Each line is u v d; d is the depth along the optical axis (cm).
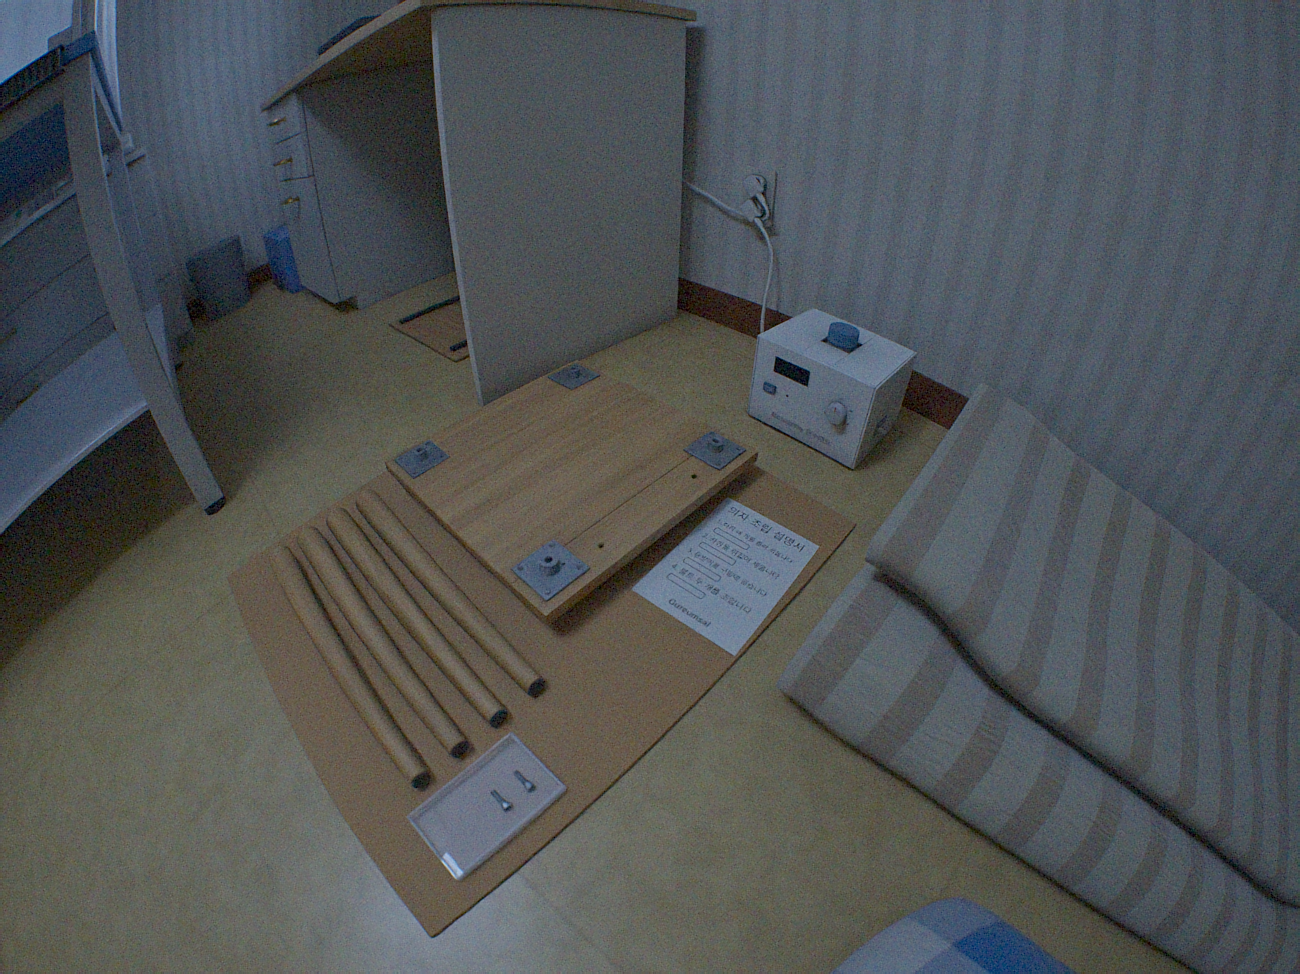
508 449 76.8
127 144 79.1
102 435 54.8
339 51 57.6
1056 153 49.7
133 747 45.3
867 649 47.3
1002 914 37.0
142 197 89.7
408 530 72.4
